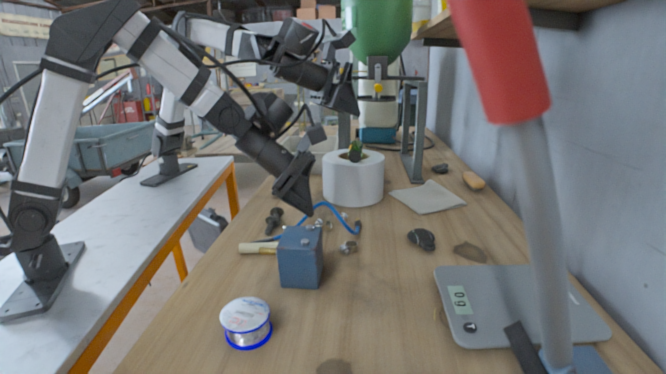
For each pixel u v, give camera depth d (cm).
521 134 11.5
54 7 650.6
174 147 85.4
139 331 144.3
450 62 125.3
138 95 754.6
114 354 128.9
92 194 329.1
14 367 26.8
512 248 55.7
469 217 68.4
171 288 179.1
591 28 41.3
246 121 52.0
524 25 9.6
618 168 37.5
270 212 68.4
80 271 43.7
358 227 63.2
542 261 13.6
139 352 34.0
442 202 73.6
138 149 327.9
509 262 51.5
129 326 146.9
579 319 35.2
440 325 39.1
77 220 61.0
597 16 39.7
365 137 135.2
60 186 38.3
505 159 76.2
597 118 41.6
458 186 86.7
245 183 354.1
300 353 35.5
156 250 52.3
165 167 85.7
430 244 55.3
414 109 202.1
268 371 32.9
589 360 21.2
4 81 552.4
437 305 42.7
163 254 55.1
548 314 14.9
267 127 55.8
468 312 38.6
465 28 10.5
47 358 28.2
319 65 62.9
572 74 47.1
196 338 37.0
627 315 34.5
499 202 75.8
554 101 53.3
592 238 42.7
